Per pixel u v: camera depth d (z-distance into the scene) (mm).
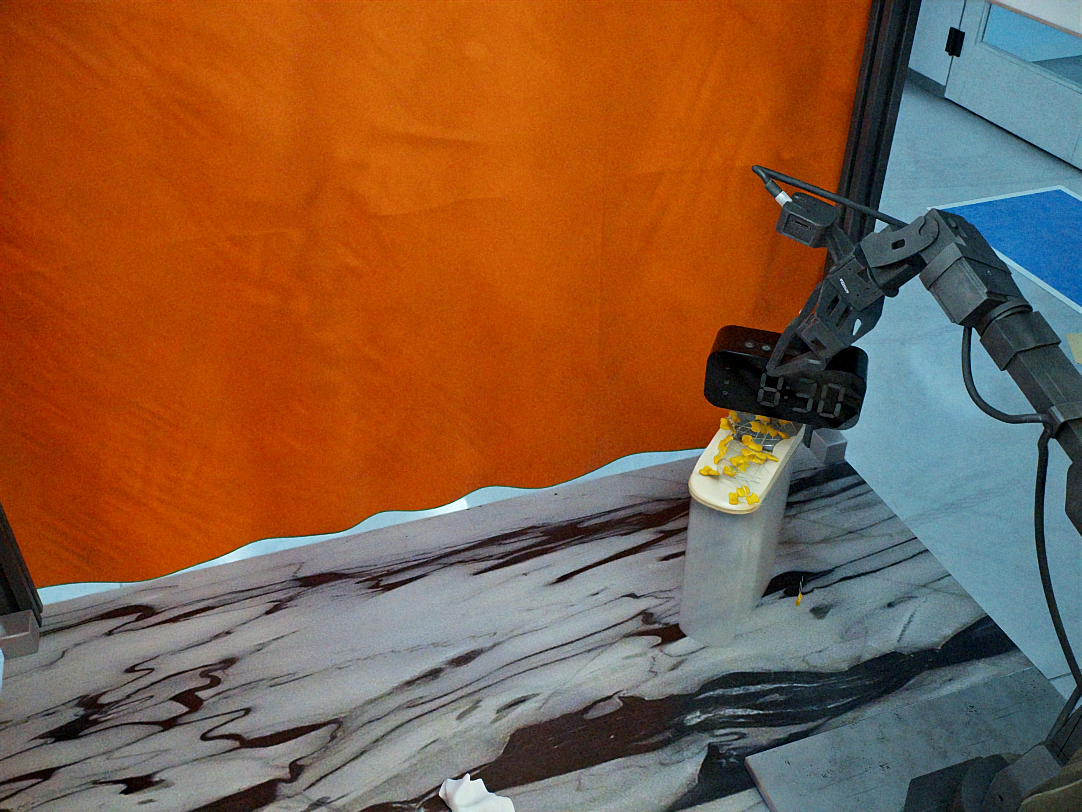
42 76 978
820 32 1230
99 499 1247
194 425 1248
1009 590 2334
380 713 1168
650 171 1273
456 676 1210
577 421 1438
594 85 1173
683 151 1264
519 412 1398
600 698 1185
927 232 907
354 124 1112
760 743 1137
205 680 1205
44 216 1043
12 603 1246
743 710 1172
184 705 1177
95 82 1001
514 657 1233
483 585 1327
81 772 1108
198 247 1136
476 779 1101
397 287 1233
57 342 1119
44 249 1060
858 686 1199
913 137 4476
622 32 1155
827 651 1241
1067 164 4242
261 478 1334
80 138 1022
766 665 1224
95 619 1281
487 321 1316
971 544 2453
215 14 1001
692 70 1205
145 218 1092
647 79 1202
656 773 1107
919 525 2505
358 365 1290
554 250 1265
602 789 1091
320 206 1152
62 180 1034
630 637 1258
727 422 1166
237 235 1134
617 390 1453
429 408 1346
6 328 1102
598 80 1172
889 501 2575
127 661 1228
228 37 1015
